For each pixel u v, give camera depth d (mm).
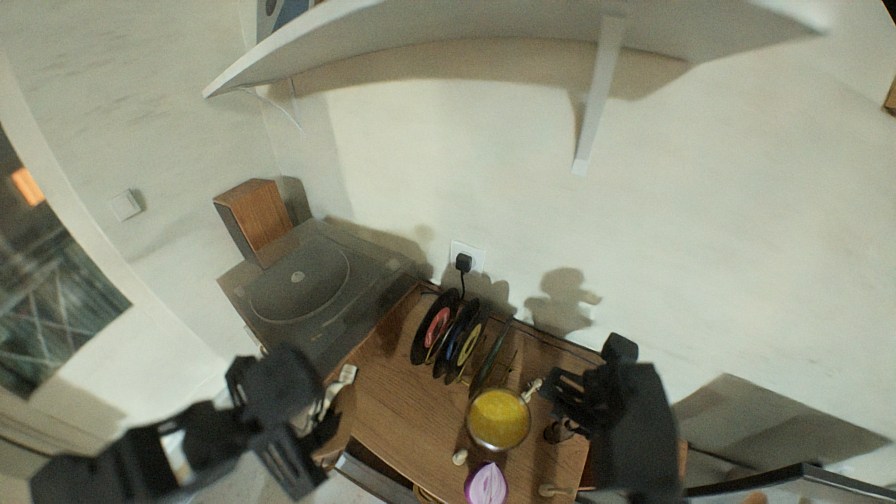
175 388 788
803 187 128
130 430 73
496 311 620
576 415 248
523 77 284
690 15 74
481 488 279
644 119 230
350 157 578
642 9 92
